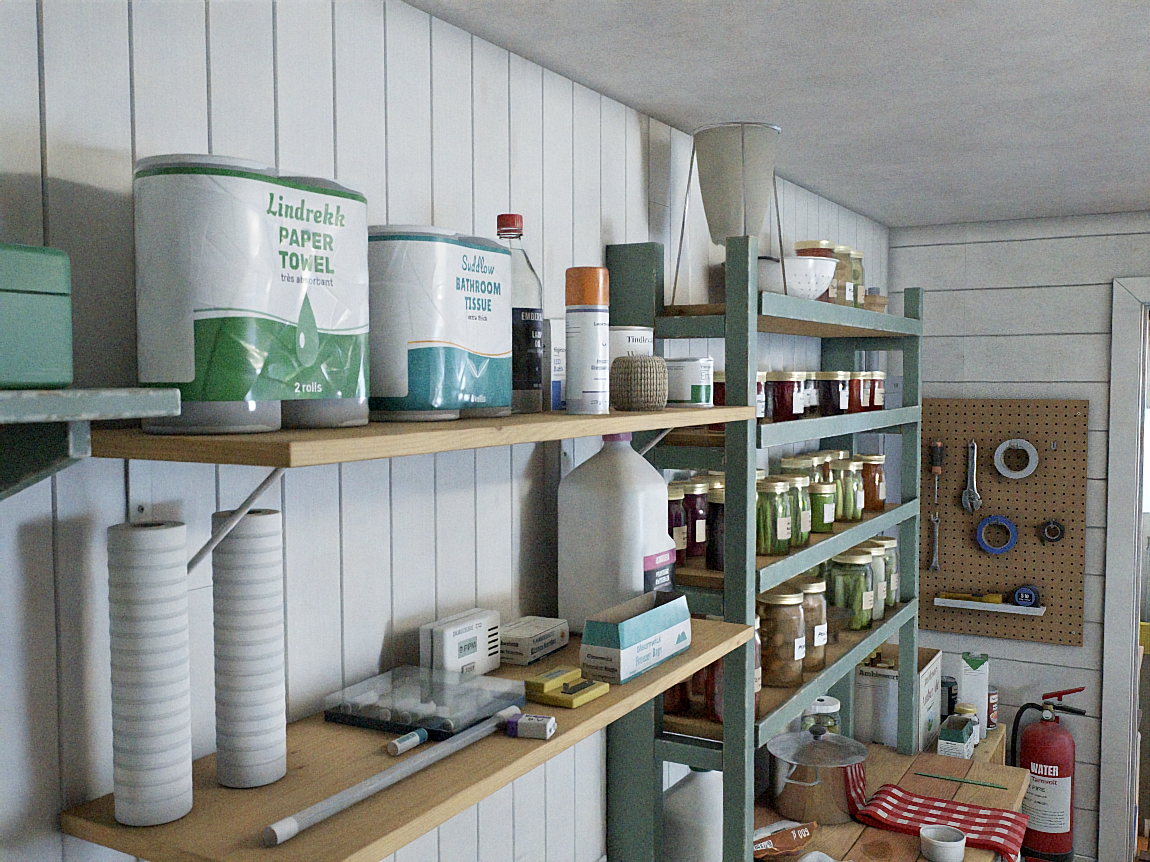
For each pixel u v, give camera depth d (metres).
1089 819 3.209
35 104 0.911
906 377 2.716
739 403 1.686
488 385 1.199
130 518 0.999
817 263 2.057
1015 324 3.239
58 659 0.946
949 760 2.726
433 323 1.107
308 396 0.952
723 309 1.732
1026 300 3.221
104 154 0.969
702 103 1.824
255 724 0.996
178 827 0.914
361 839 0.889
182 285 0.866
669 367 1.552
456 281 1.133
